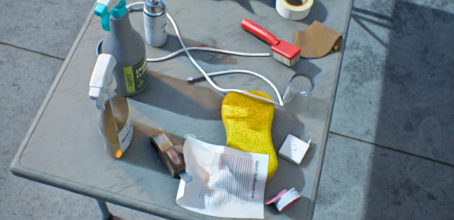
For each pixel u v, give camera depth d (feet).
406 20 7.515
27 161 3.430
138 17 4.085
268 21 4.175
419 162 6.412
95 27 4.003
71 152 3.487
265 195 3.454
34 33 6.863
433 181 6.302
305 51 4.035
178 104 3.735
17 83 6.477
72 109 3.644
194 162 3.521
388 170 6.323
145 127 3.624
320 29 4.101
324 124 3.755
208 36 4.052
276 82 3.897
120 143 3.323
